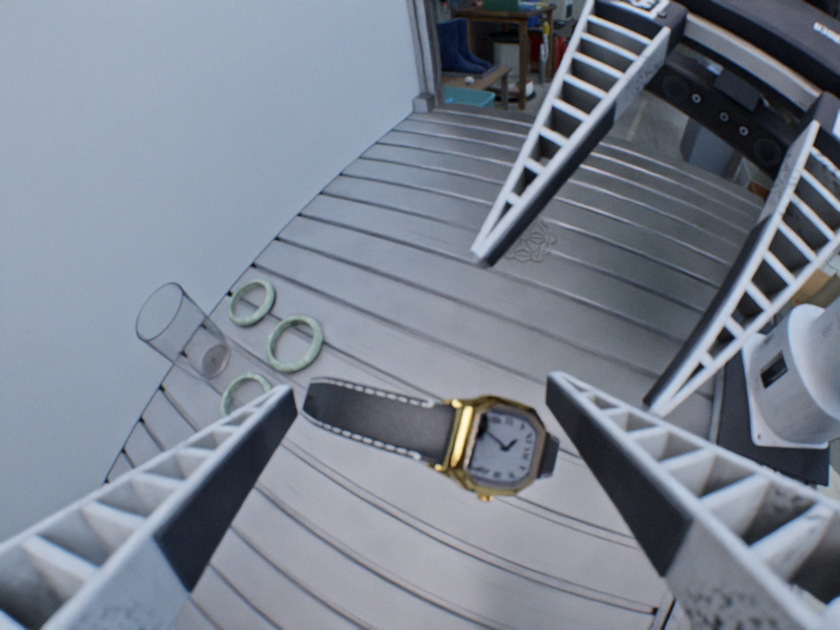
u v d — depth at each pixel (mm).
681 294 371
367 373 364
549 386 97
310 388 100
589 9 86
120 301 299
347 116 537
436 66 637
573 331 363
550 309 382
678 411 295
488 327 379
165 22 204
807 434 179
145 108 240
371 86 551
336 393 82
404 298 412
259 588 242
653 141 1950
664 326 350
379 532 274
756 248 64
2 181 133
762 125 112
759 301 63
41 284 199
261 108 381
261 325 416
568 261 427
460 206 493
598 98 85
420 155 586
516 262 424
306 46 387
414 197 517
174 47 230
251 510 289
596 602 211
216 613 222
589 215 460
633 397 313
